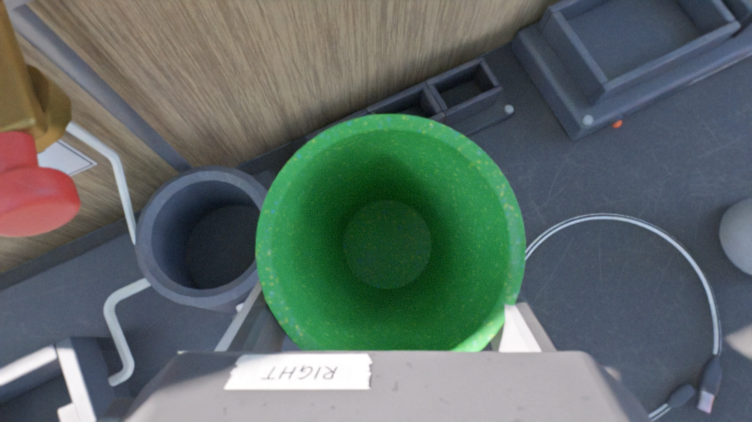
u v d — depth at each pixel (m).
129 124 0.293
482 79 0.447
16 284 0.418
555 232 0.438
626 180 0.450
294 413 0.089
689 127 0.464
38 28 0.208
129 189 0.406
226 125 0.386
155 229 0.361
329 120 0.462
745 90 0.474
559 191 0.448
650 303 0.421
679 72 0.446
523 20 0.462
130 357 0.376
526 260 0.431
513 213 0.149
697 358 0.408
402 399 0.092
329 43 0.351
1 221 0.136
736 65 0.481
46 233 0.407
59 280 0.418
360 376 0.098
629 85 0.428
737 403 0.399
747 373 0.405
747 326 0.415
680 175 0.451
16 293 0.415
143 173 0.393
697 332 0.414
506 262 0.151
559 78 0.445
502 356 0.103
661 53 0.451
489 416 0.088
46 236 0.412
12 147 0.144
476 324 0.152
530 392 0.093
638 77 0.417
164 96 0.320
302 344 0.148
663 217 0.441
